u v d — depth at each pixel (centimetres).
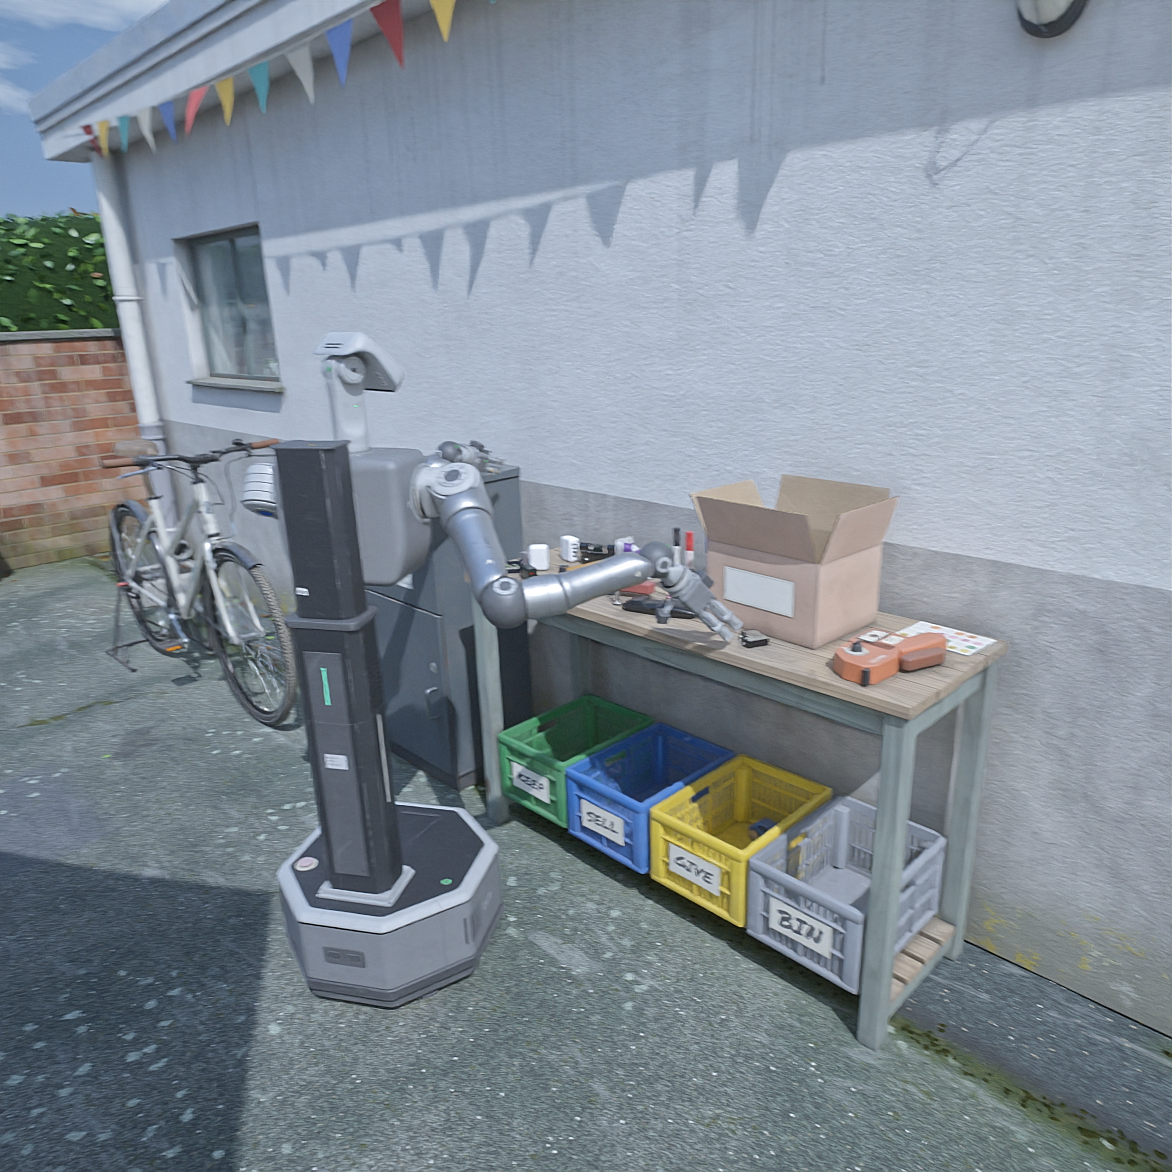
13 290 580.6
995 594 187.3
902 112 177.0
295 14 283.0
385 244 313.8
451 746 279.7
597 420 259.5
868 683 164.2
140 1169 162.6
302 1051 187.6
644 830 220.9
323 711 180.8
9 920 232.2
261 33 300.0
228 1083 180.3
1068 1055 180.7
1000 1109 168.9
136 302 484.3
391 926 187.7
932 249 179.3
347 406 180.0
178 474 516.7
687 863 211.5
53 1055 188.7
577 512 275.6
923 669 171.8
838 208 191.3
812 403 207.4
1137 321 157.0
